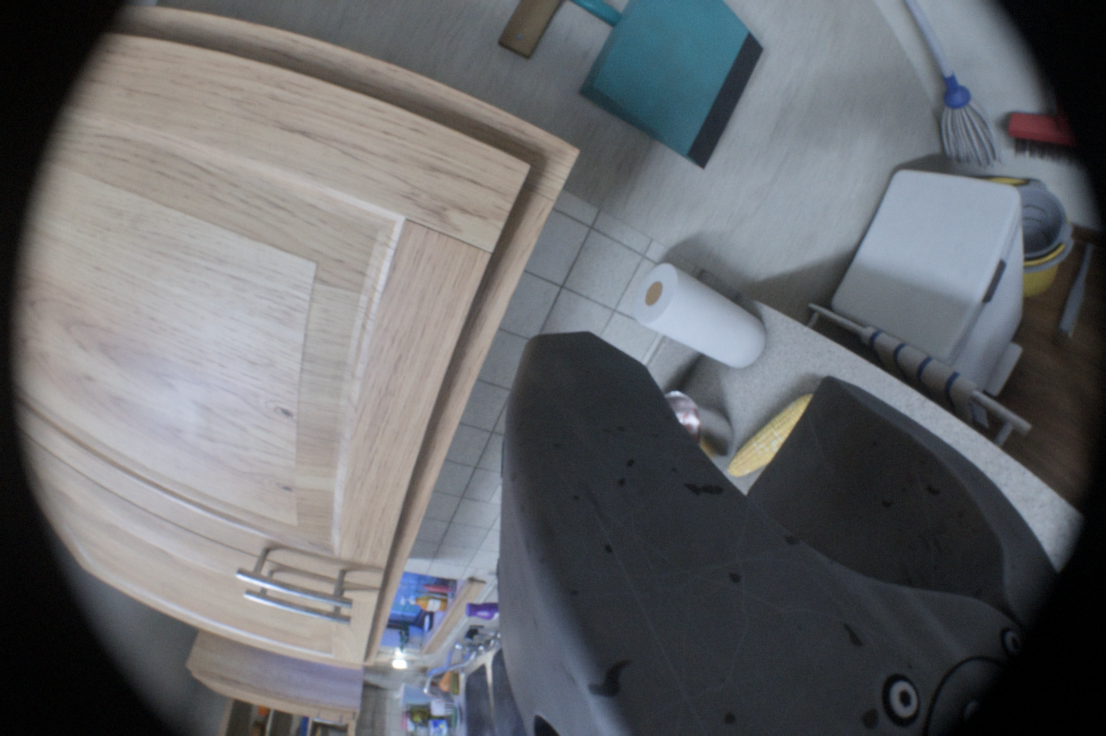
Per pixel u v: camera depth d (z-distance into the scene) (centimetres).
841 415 7.2
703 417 50.0
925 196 46.3
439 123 17.2
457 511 74.6
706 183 51.9
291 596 32.3
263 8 26.1
